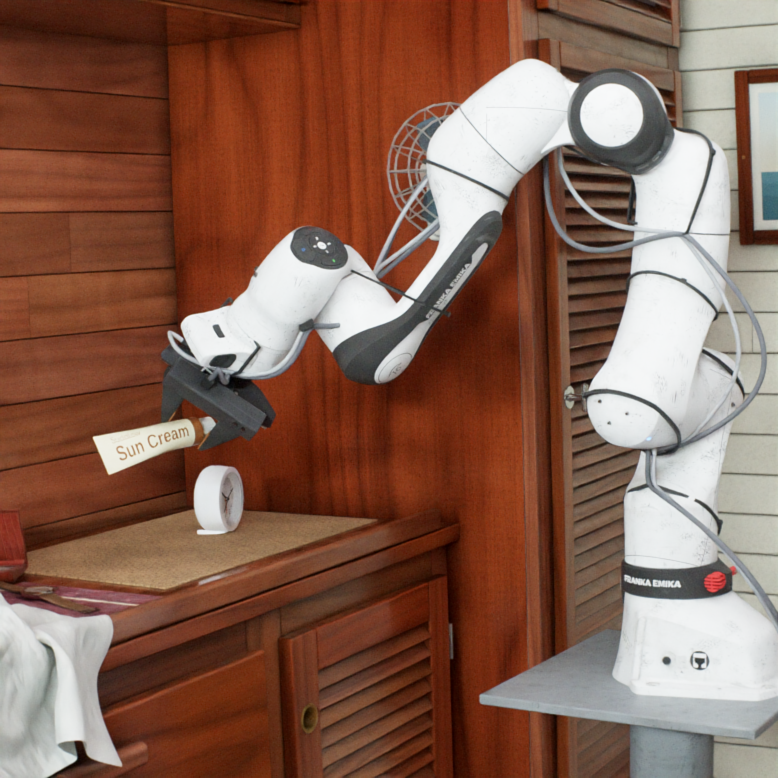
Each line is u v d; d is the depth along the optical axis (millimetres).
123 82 2307
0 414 2098
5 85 2091
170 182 2413
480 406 2179
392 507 2268
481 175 1757
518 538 2170
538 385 2148
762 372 1703
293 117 2287
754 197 2584
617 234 2353
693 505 1762
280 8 2216
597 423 1728
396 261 1893
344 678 1956
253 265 2349
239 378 1841
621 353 1729
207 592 1700
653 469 1770
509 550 2179
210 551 2048
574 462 2223
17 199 2117
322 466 2323
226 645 1770
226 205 2363
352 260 1813
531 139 1750
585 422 2258
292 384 2335
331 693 1940
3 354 2101
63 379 2208
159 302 2397
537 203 2137
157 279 2391
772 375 2611
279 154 2306
